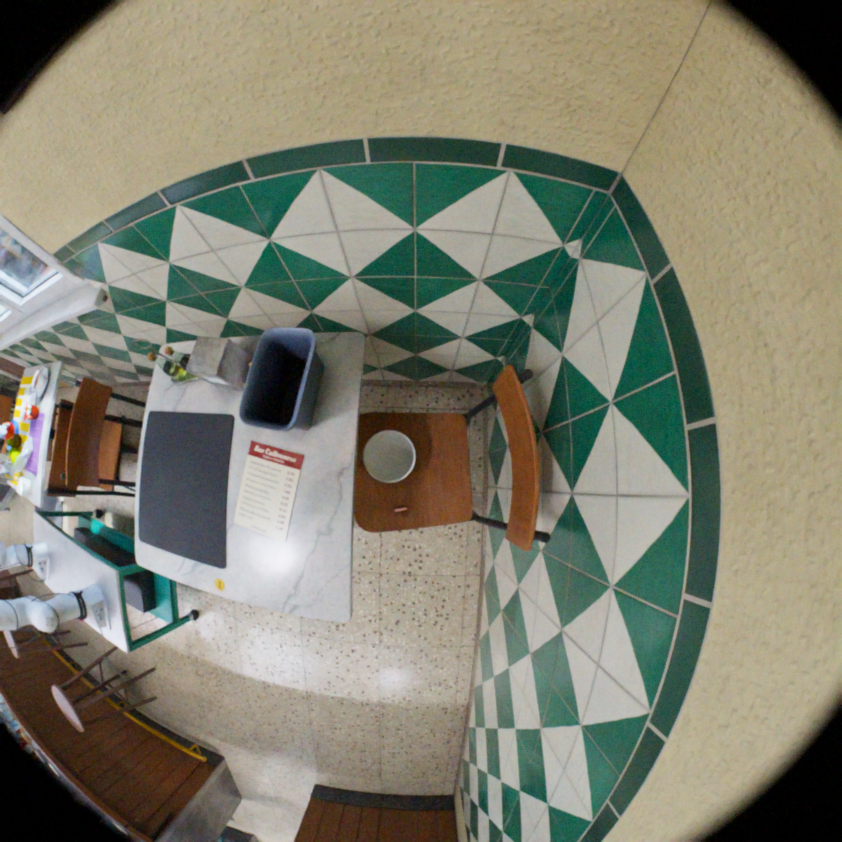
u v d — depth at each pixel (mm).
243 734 944
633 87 156
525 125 265
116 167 221
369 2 106
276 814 682
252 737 944
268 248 522
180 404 669
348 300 738
